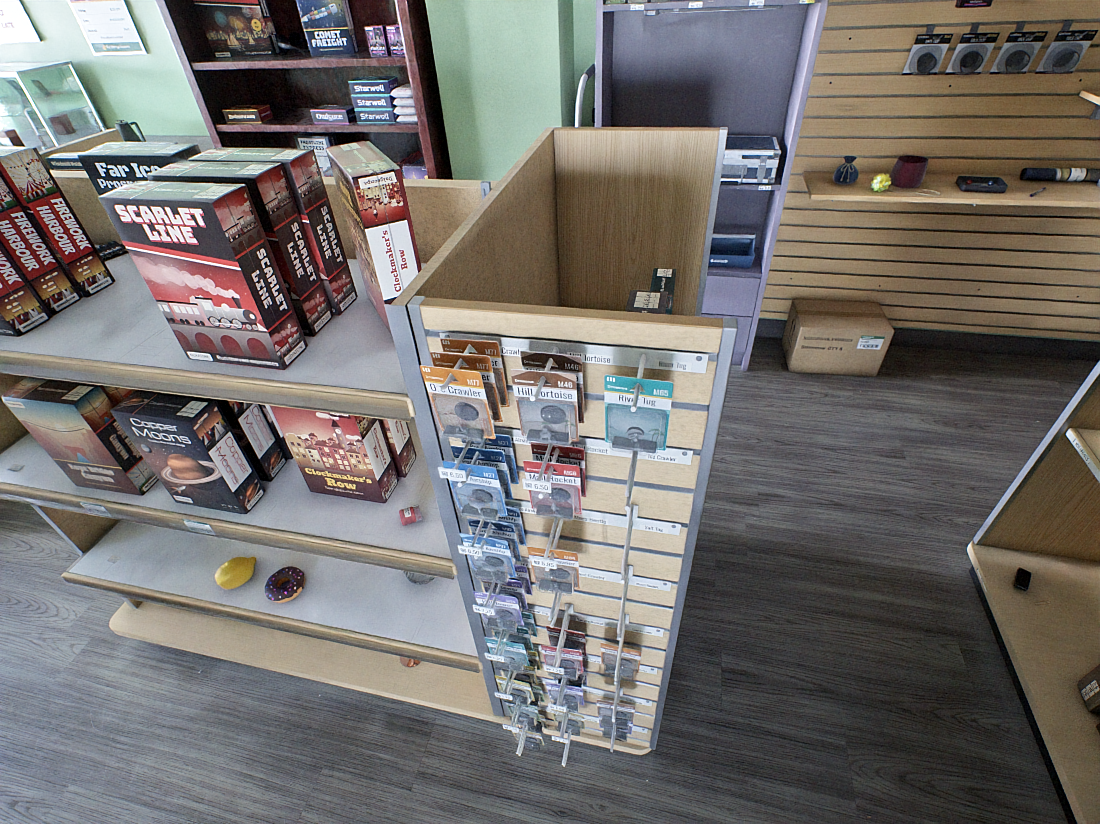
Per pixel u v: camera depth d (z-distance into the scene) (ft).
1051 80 6.817
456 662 4.269
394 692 5.033
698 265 4.727
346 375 2.757
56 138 9.363
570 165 4.441
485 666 4.255
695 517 2.680
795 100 6.893
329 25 7.609
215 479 3.603
